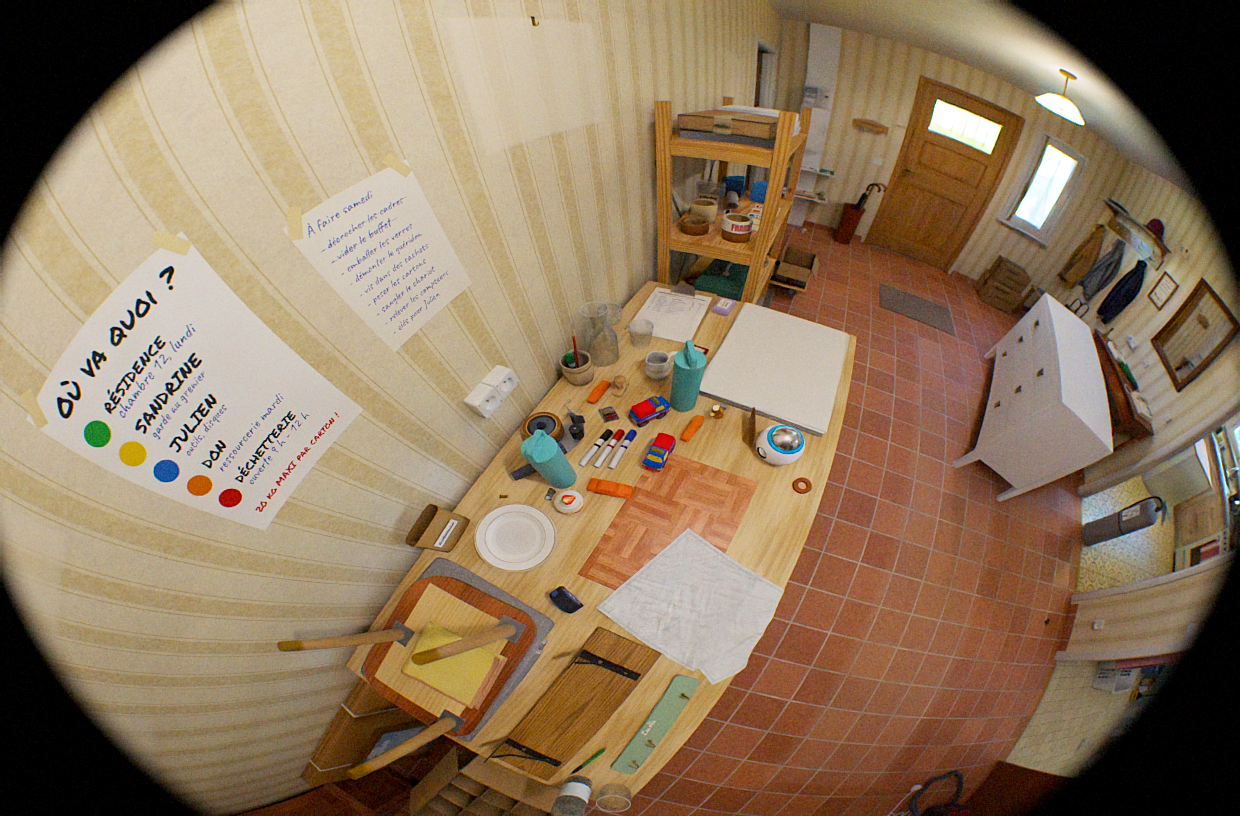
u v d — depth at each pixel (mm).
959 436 1598
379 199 357
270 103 137
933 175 1791
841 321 2169
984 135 1123
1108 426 673
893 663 991
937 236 2310
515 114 432
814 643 1131
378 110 255
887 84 1221
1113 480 889
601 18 344
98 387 127
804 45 1201
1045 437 929
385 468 613
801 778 695
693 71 747
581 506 799
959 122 1172
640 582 721
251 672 332
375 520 630
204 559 284
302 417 415
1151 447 596
